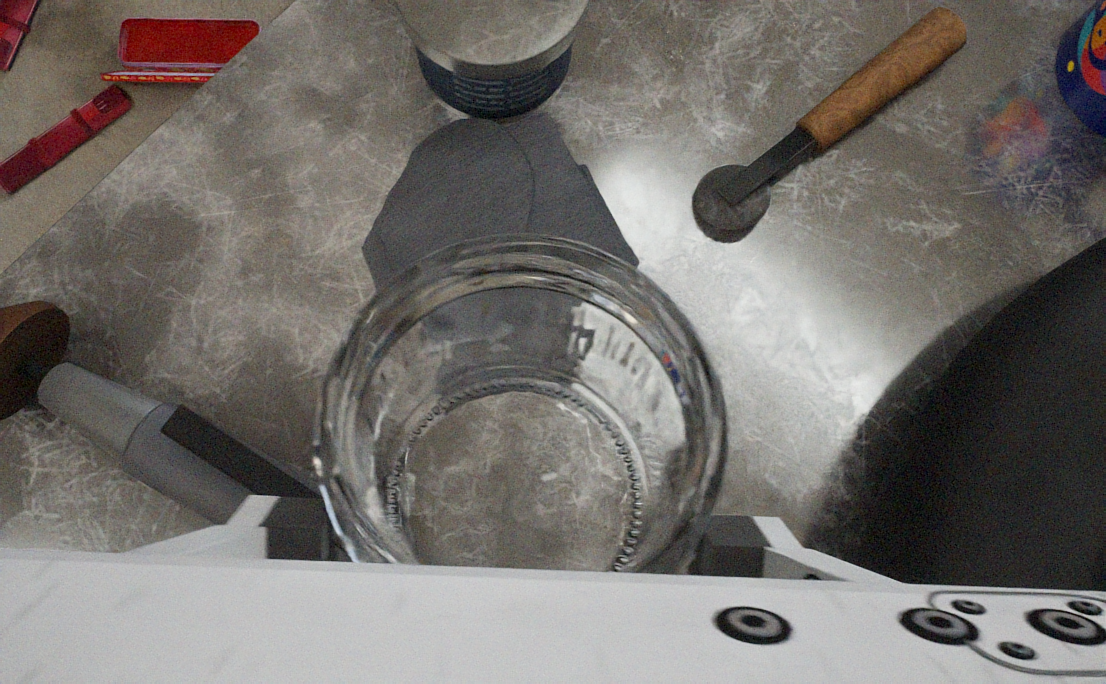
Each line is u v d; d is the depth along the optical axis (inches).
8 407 17.51
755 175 19.05
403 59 19.91
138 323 18.62
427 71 18.84
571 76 19.96
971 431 15.57
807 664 3.77
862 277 19.29
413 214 18.82
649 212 19.42
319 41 19.93
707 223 19.41
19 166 52.49
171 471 16.47
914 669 3.78
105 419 16.66
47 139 52.97
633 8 20.32
